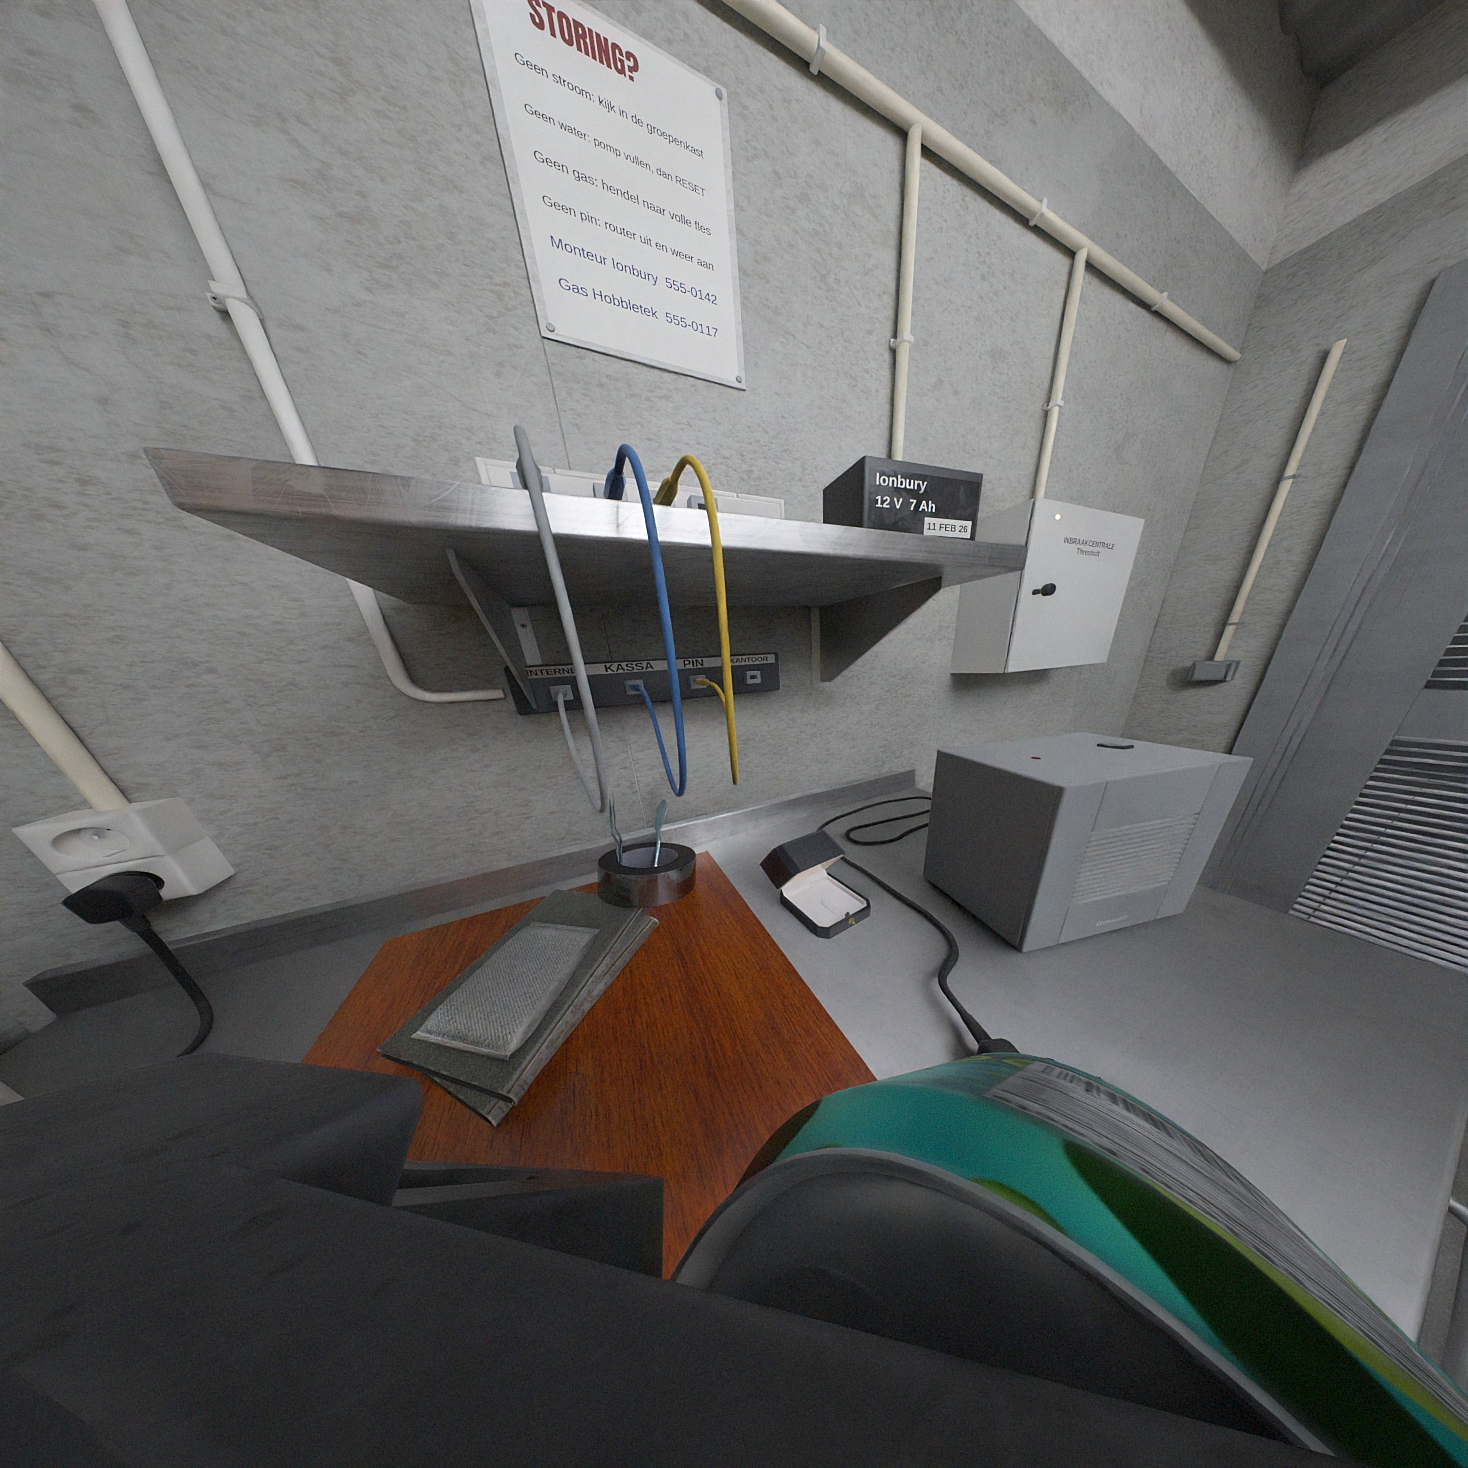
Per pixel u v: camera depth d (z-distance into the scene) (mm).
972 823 360
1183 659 994
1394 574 745
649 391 391
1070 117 497
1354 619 780
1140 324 665
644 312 368
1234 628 899
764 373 432
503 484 223
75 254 241
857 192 418
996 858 339
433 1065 244
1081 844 294
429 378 323
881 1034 270
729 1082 243
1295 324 752
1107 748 356
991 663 649
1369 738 809
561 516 200
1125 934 347
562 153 315
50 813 305
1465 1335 178
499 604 324
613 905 396
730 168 363
